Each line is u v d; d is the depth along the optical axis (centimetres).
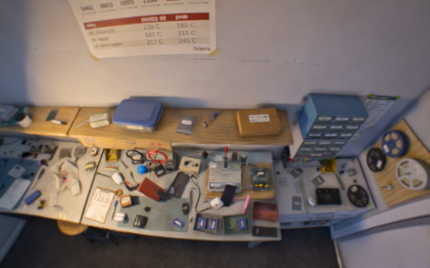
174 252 174.4
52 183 128.1
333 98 99.7
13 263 163.4
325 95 101.1
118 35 82.0
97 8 72.2
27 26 77.1
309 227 184.2
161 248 176.6
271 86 100.9
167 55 89.9
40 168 135.5
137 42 84.8
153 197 118.2
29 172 132.8
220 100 110.4
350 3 65.6
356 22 70.8
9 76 100.8
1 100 118.3
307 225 178.1
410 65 83.2
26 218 180.8
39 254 167.5
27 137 156.6
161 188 123.5
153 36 82.5
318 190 135.9
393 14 66.7
